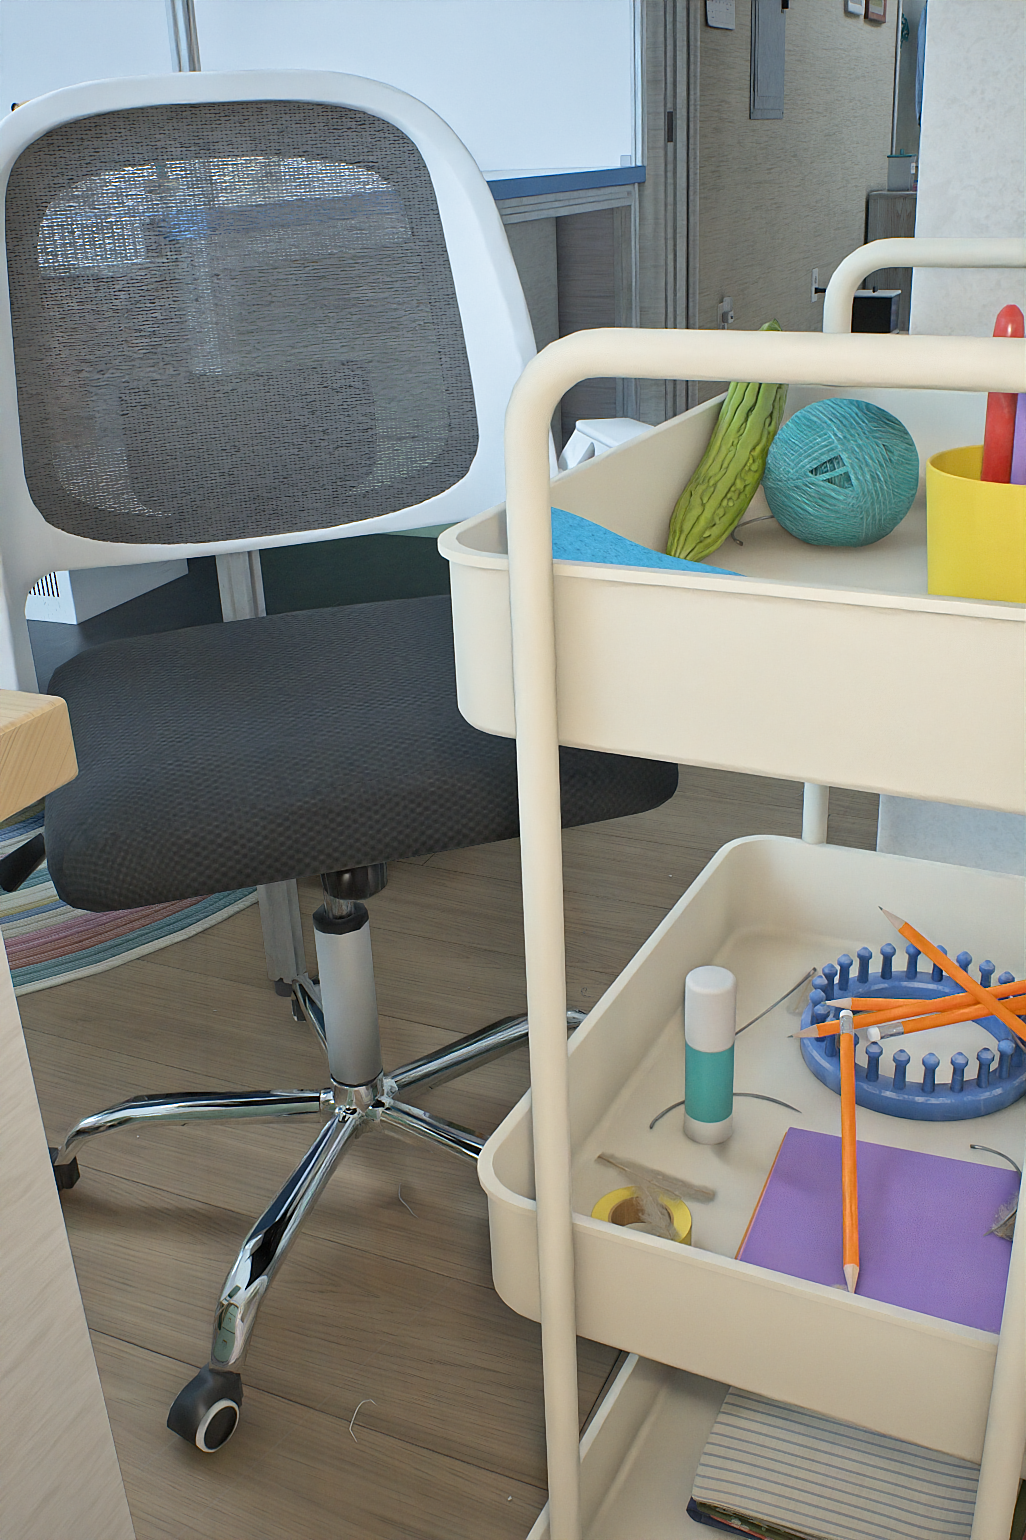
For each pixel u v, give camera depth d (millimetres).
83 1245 1382
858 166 6062
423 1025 1707
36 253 1222
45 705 573
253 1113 1390
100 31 2782
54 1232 648
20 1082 614
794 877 990
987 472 525
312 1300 1305
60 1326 660
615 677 536
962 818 988
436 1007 1742
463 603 558
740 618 505
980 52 806
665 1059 880
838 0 5427
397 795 1026
